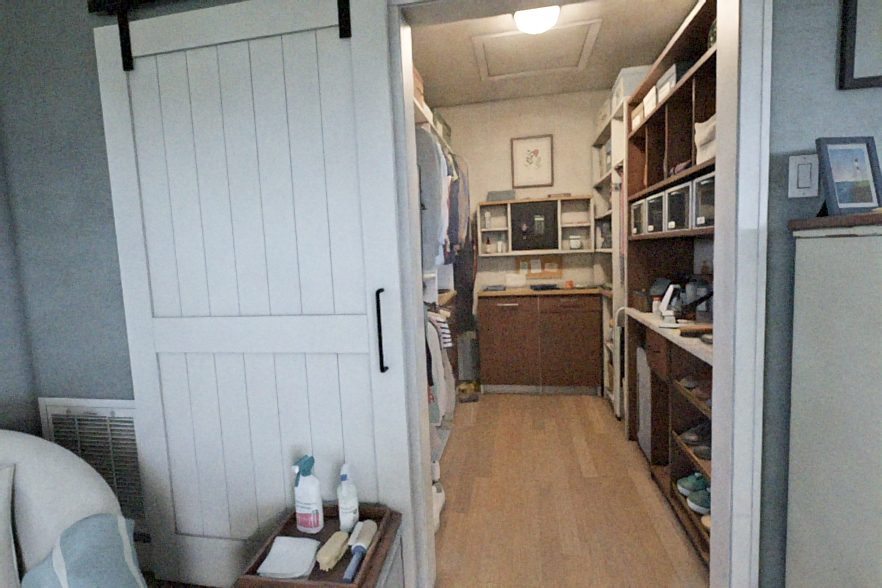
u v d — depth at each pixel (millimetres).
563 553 1708
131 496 1734
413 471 1447
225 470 1550
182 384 1549
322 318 1406
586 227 3735
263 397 1489
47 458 1126
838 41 1112
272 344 1451
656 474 2116
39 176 1642
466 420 3089
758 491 1239
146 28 1427
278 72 1363
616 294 2956
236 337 1475
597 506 2005
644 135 2422
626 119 2519
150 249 1520
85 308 1661
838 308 1002
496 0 1301
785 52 1137
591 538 1788
